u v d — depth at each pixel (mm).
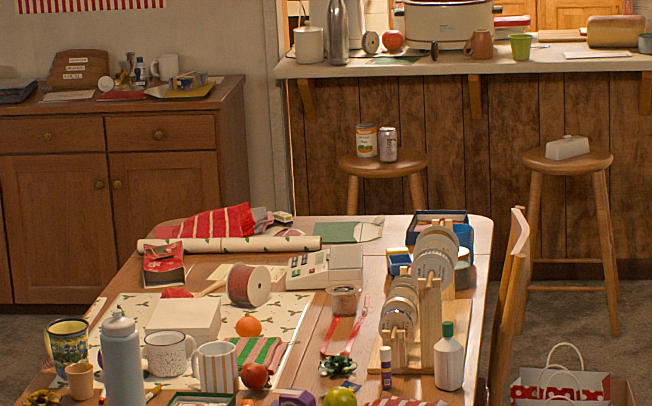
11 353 5550
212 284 3865
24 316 5923
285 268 3950
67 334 3244
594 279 5949
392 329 3276
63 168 5636
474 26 5736
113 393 3012
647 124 5751
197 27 5880
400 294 3423
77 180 5645
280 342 3413
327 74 5656
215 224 4204
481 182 5913
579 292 5828
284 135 5957
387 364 3151
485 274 3818
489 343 5388
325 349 3398
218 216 4220
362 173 5383
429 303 3186
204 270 3974
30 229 5732
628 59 5503
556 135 5815
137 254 4135
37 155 5639
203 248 4089
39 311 5928
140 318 3656
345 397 2998
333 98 5899
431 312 3191
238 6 5832
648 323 5477
